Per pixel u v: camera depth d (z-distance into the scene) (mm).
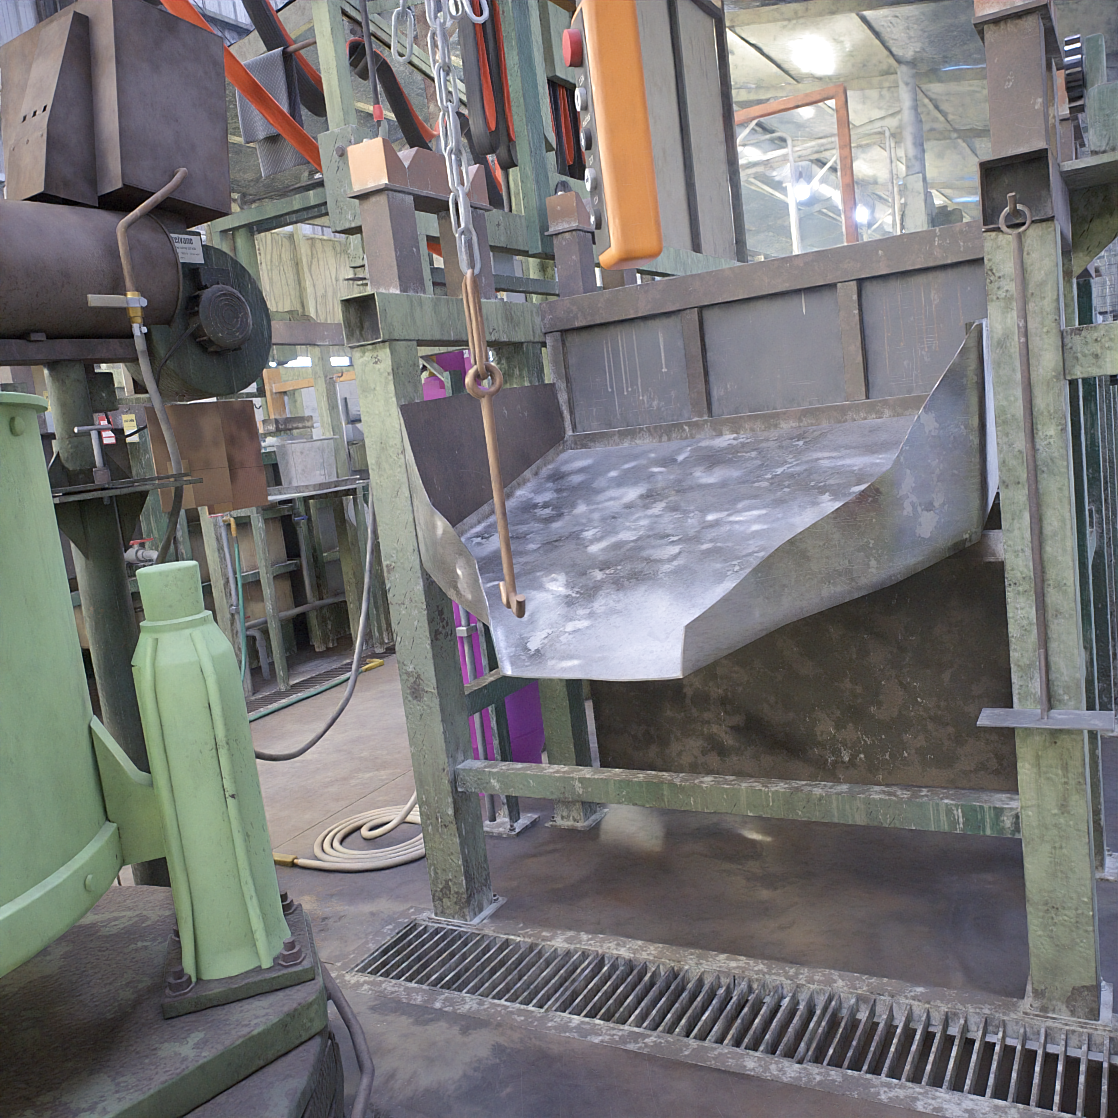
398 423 1951
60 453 1990
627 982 1811
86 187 1994
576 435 2432
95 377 2105
